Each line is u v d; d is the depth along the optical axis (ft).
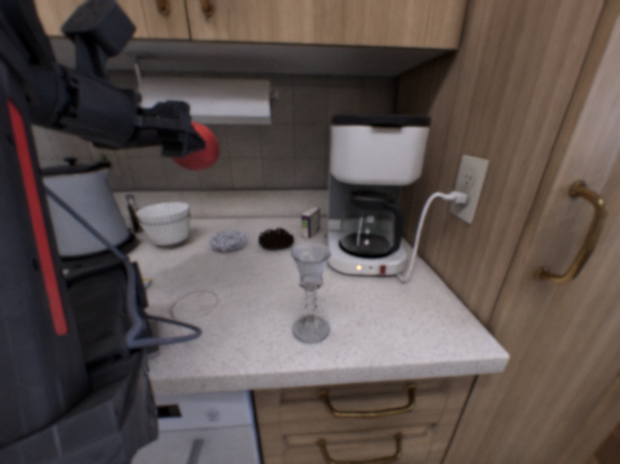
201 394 1.291
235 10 1.422
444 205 1.803
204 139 1.158
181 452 1.503
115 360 0.539
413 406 1.371
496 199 1.323
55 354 0.333
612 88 0.891
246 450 1.545
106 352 0.506
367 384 1.458
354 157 1.514
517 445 1.871
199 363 1.182
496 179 1.320
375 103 2.621
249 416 1.407
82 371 0.400
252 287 1.730
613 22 0.814
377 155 1.502
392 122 1.392
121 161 2.654
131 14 1.392
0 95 0.375
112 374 0.450
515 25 1.181
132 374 0.460
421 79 2.096
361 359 1.214
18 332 0.301
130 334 0.566
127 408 0.355
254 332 1.362
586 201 1.069
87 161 2.628
